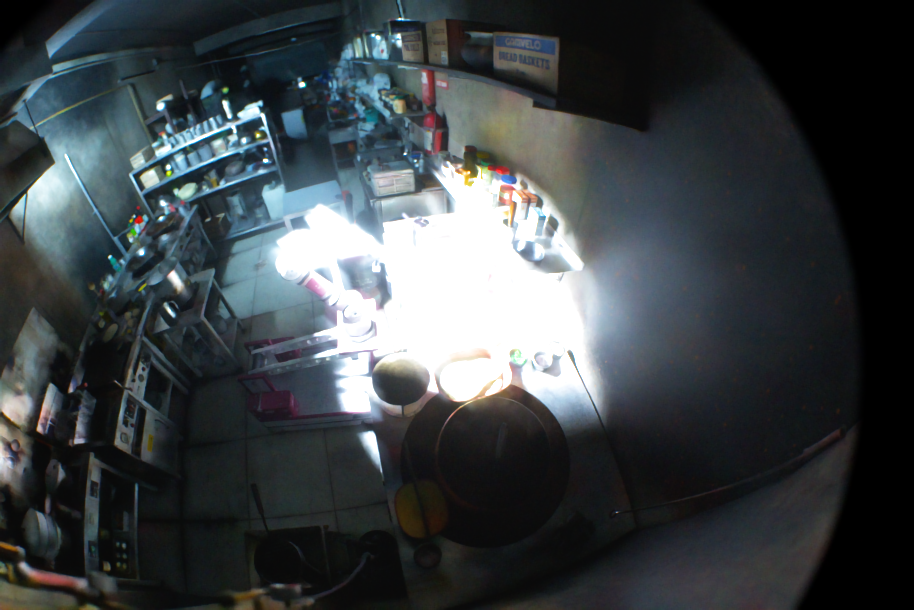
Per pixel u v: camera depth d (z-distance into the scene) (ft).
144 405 5.761
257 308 9.406
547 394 3.650
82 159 4.955
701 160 1.011
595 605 1.255
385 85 7.689
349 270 7.247
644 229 2.009
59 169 4.098
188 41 9.129
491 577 2.604
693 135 0.953
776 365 0.791
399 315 7.699
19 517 2.512
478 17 2.501
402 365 3.469
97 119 5.004
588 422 3.354
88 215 5.807
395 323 8.424
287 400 6.004
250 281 10.215
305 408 6.449
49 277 4.503
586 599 1.441
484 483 2.863
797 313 0.525
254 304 9.529
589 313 3.317
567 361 3.861
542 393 3.668
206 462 6.792
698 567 0.787
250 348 6.330
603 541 2.530
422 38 2.959
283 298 9.488
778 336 0.750
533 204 3.636
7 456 2.708
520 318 4.486
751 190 0.653
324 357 5.640
